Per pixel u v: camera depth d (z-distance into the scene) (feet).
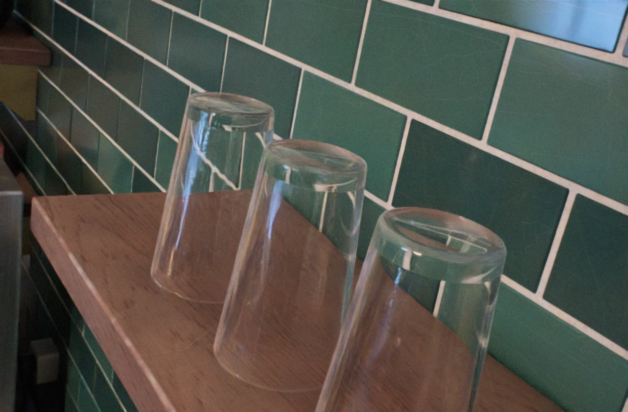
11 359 3.866
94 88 3.664
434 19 1.638
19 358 4.465
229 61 2.456
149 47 3.036
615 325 1.299
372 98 1.843
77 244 1.654
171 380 1.237
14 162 5.161
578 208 1.350
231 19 2.429
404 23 1.722
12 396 3.960
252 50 2.323
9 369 3.883
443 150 1.634
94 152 3.713
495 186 1.513
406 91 1.728
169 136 2.917
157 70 2.975
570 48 1.354
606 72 1.287
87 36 3.712
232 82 2.445
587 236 1.337
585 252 1.343
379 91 1.811
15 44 4.234
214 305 1.508
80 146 3.907
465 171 1.582
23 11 4.806
